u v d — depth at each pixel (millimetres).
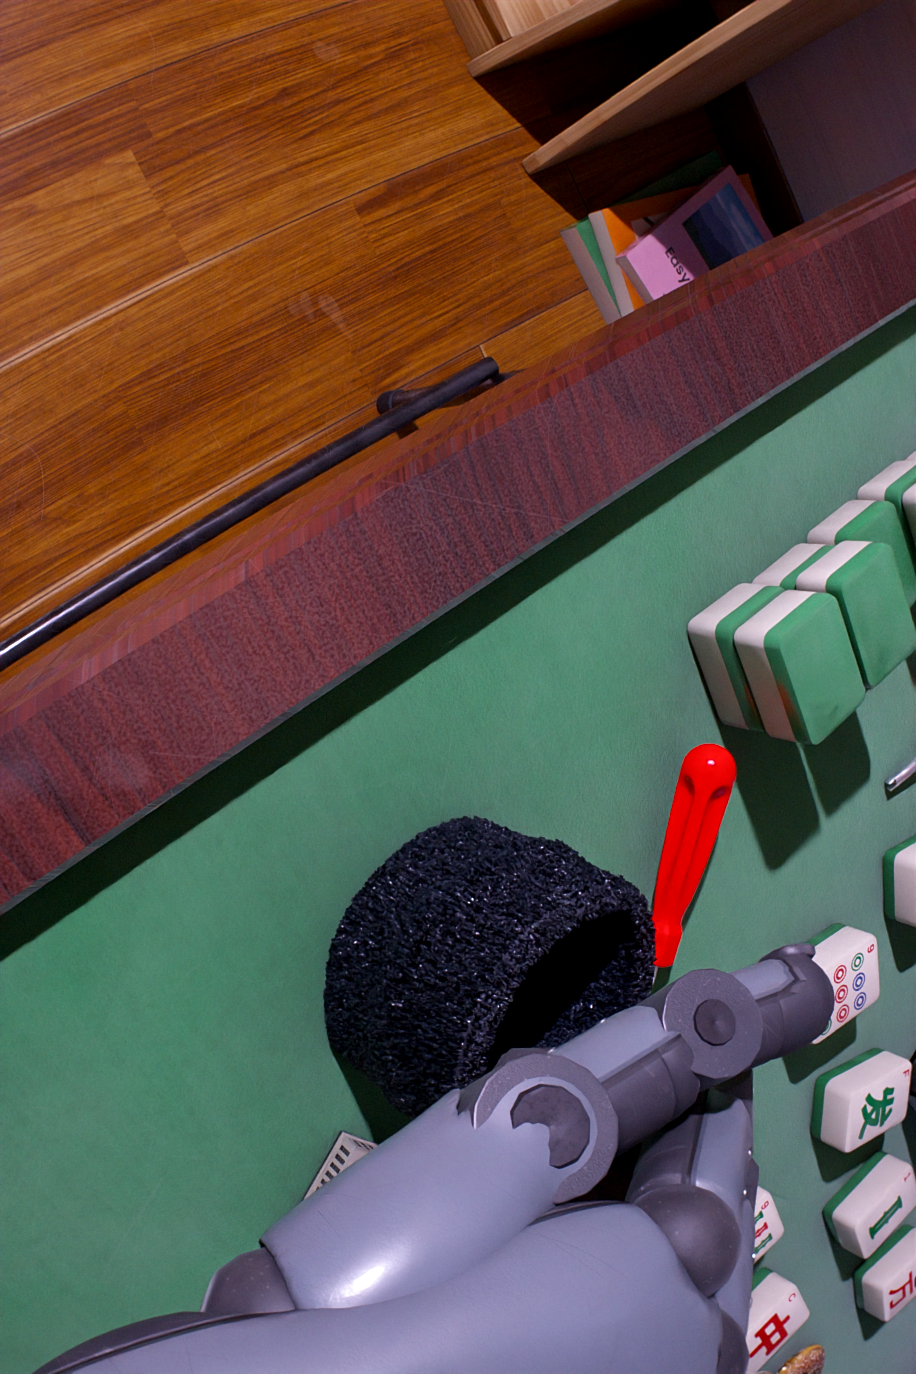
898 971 459
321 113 1073
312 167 1078
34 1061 288
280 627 295
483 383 984
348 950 317
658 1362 142
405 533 308
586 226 1204
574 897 279
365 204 1110
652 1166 171
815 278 372
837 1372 497
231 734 292
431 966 286
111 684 275
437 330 1168
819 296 373
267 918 316
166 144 1004
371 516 303
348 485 318
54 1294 296
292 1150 328
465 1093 170
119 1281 306
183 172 1017
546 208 1212
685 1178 165
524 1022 316
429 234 1149
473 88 1150
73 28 940
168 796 288
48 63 936
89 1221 299
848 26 1072
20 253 956
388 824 331
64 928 288
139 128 989
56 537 1011
